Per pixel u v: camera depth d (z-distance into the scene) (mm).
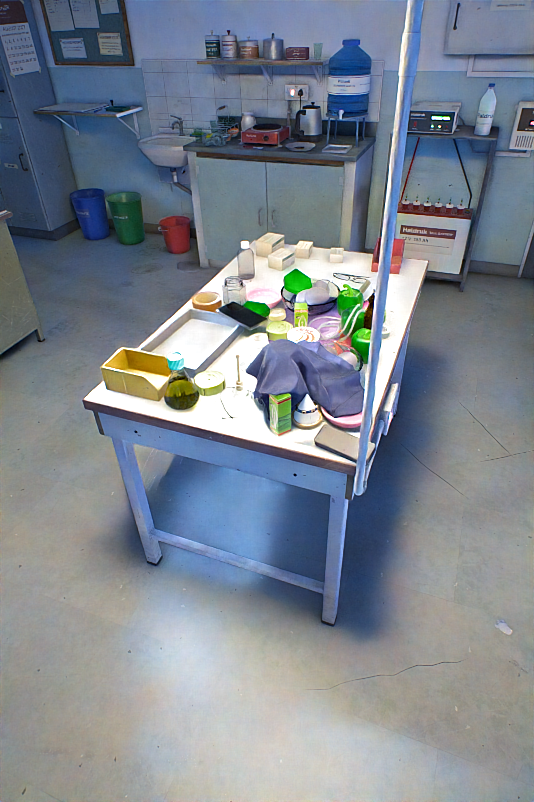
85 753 1369
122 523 1976
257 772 1326
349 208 3218
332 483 1213
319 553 1846
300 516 1981
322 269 1968
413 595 1707
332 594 1524
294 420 1243
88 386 2696
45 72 3931
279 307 1732
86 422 2462
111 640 1612
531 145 3034
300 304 1507
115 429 1398
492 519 1946
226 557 1639
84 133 4158
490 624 1622
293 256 1995
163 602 1710
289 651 1571
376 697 1461
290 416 1203
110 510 2028
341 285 1854
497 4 2723
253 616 1663
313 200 3251
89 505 2051
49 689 1501
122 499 2072
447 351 2875
